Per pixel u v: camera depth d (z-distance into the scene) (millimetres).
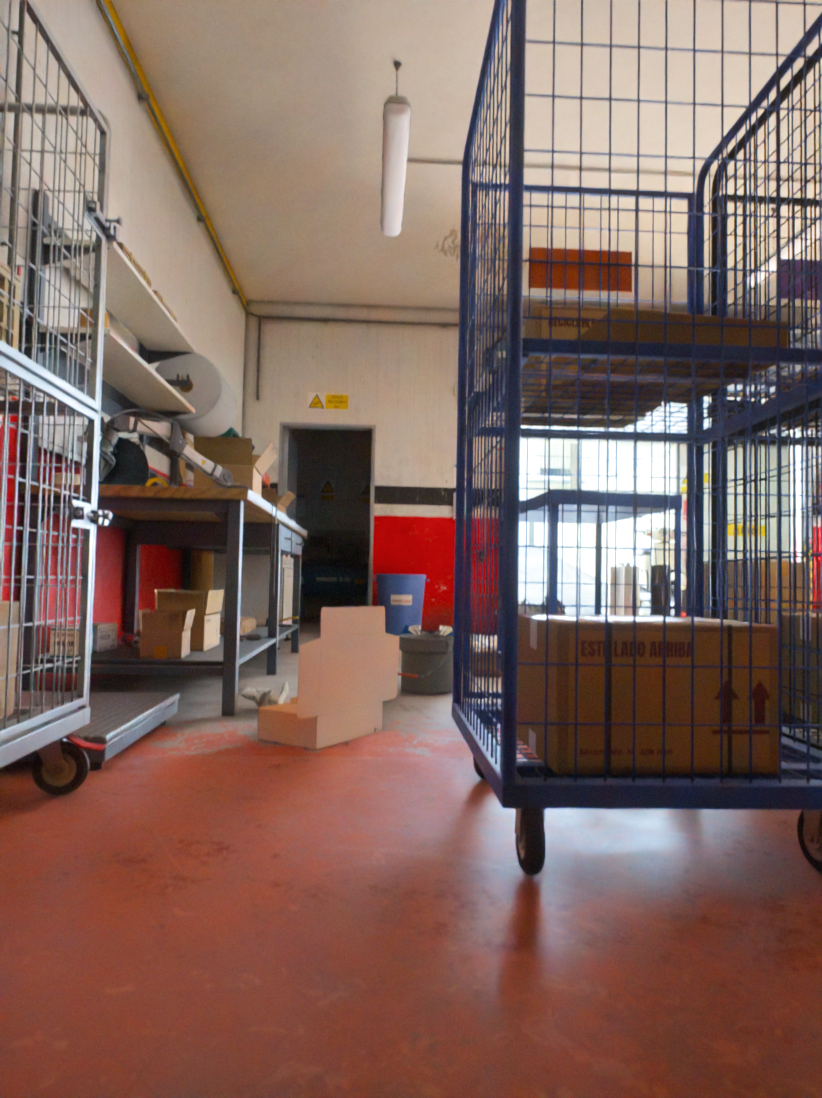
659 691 1241
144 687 3296
